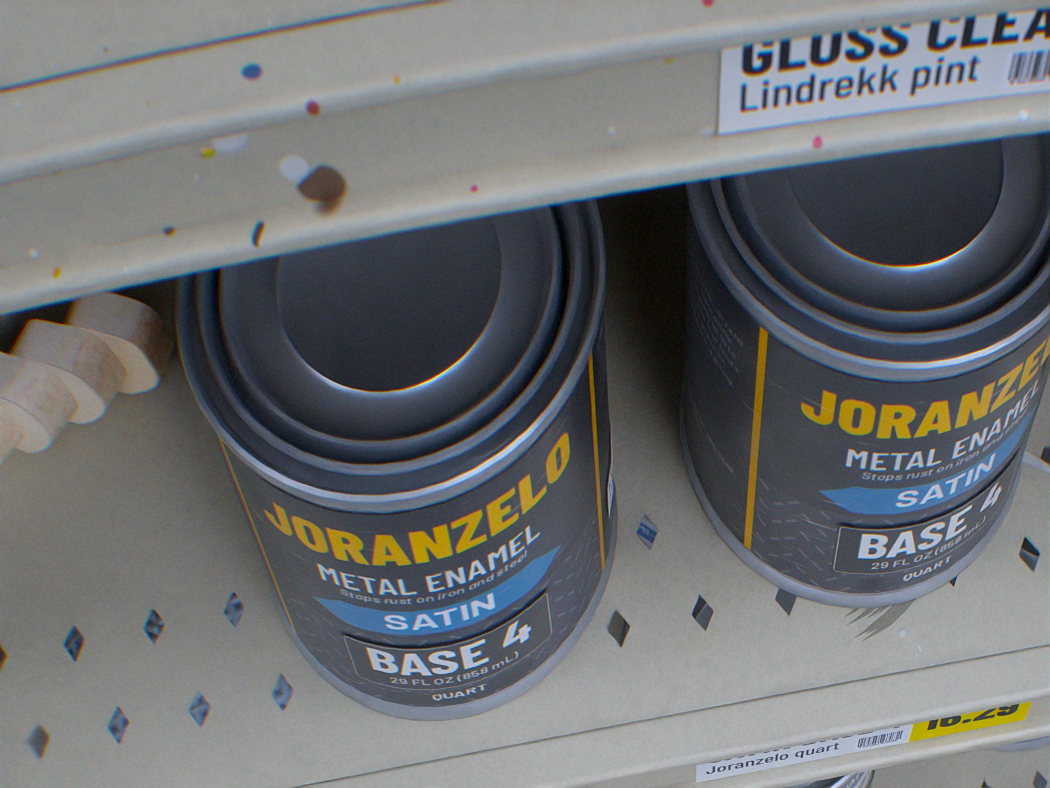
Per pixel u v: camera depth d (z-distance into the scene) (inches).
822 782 28.14
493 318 17.50
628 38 10.95
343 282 17.55
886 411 18.22
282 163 11.44
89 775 20.89
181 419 22.24
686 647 21.73
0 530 21.70
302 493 16.84
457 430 17.06
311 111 10.78
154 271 11.73
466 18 10.92
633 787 22.28
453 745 21.24
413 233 17.74
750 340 18.21
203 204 11.59
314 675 21.39
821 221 18.02
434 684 20.43
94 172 11.05
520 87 11.35
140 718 21.12
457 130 11.57
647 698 21.53
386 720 21.28
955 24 11.62
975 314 17.82
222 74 10.73
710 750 21.40
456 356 17.38
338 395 17.21
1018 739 22.98
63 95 10.65
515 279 17.65
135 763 20.96
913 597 21.96
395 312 17.48
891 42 11.66
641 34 10.96
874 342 17.72
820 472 19.47
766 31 11.08
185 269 11.79
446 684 20.48
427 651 19.68
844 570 21.17
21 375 20.94
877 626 21.93
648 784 22.29
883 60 11.80
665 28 10.97
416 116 11.36
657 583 21.94
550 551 19.33
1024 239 18.08
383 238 17.71
